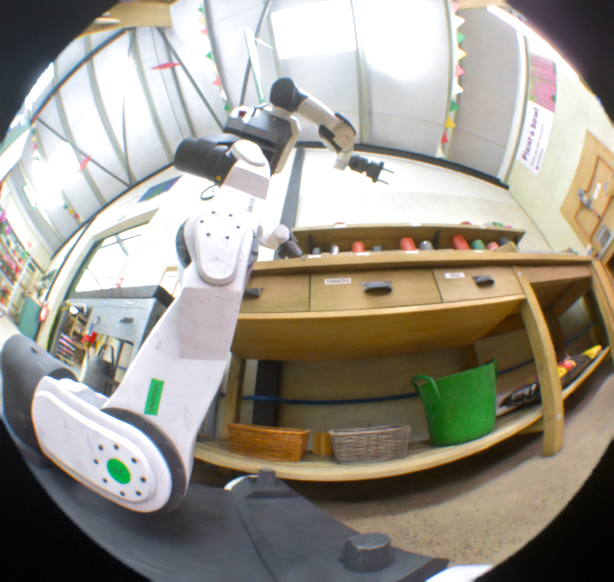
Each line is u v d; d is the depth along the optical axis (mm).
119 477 74
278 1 1037
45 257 3088
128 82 1571
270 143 622
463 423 495
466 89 1503
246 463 465
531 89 702
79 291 814
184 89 2756
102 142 2721
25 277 2055
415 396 987
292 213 1921
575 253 618
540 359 420
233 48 1929
